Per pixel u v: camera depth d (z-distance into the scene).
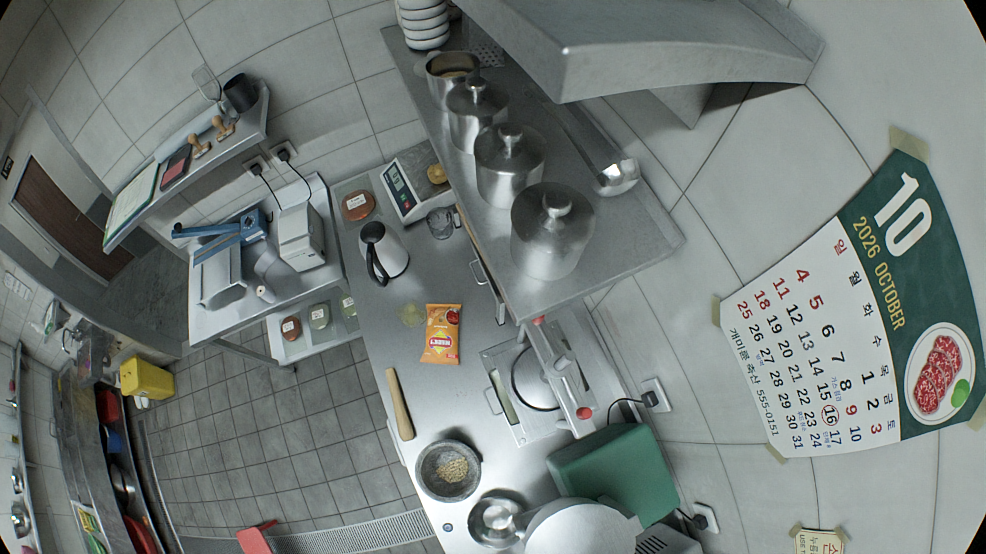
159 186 0.650
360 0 0.688
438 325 0.975
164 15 0.349
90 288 1.849
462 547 0.759
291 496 1.492
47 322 0.517
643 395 0.687
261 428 1.650
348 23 0.739
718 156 0.330
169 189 0.637
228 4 0.479
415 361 0.982
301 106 0.913
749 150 0.280
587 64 0.116
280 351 1.647
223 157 0.677
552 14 0.121
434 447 0.779
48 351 0.652
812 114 0.179
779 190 0.260
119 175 0.630
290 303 1.090
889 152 0.101
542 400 0.775
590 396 0.916
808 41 0.131
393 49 0.718
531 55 0.131
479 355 0.975
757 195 0.294
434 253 1.122
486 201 0.505
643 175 0.491
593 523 0.425
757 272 0.331
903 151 0.080
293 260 1.026
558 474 0.645
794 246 0.263
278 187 1.153
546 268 0.419
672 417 0.646
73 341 0.880
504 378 0.908
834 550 0.137
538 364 0.809
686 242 0.452
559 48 0.109
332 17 0.698
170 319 1.934
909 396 0.094
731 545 0.452
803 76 0.157
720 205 0.359
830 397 0.228
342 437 1.651
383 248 0.941
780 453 0.320
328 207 1.217
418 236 1.150
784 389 0.311
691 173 0.388
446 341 0.959
